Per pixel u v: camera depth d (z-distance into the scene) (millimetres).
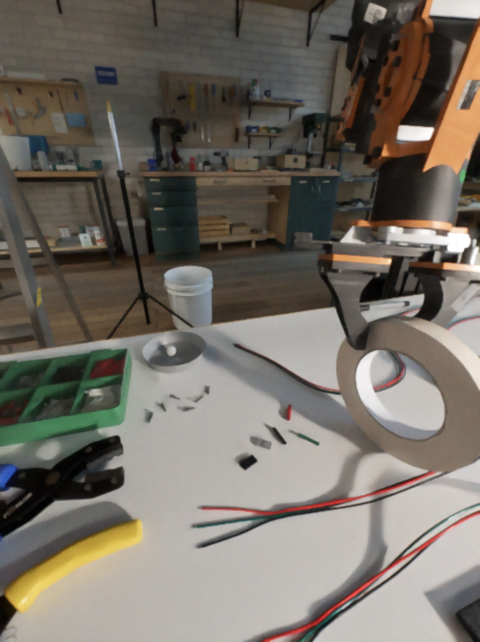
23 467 244
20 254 731
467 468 247
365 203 3858
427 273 219
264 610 167
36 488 212
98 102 2866
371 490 229
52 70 2663
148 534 201
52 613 165
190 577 180
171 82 2935
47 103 2746
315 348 405
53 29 2544
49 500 215
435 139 174
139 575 181
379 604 170
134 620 163
